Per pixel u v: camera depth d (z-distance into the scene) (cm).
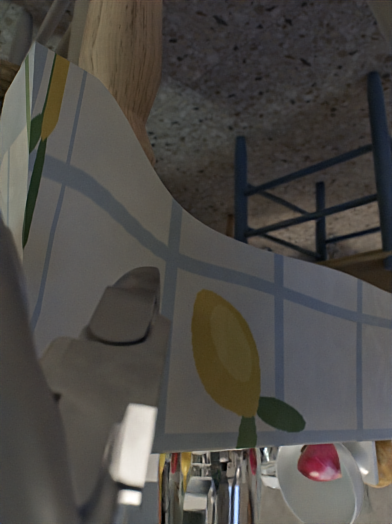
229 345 28.3
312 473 39.1
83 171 22.1
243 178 124.9
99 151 22.7
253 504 37.2
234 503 36.0
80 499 6.7
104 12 35.9
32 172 20.4
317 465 38.9
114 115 23.5
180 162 144.2
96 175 22.5
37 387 6.2
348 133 127.4
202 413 25.8
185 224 27.1
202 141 132.6
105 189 22.8
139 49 35.2
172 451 24.0
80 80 22.3
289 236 203.6
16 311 6.8
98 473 7.2
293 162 142.8
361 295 39.2
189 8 88.7
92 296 21.9
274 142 132.4
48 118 21.1
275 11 88.9
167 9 89.0
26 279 19.8
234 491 36.2
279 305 32.4
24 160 20.7
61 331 20.6
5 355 6.0
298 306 33.6
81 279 21.6
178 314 25.7
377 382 39.4
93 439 7.8
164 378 24.3
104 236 22.6
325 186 157.7
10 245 8.5
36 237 20.3
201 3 87.5
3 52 100.6
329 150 135.9
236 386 28.1
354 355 37.3
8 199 21.9
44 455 5.6
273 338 31.3
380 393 39.4
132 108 34.8
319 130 126.3
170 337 25.0
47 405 6.3
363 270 97.3
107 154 23.0
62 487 5.5
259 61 101.8
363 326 38.9
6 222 21.8
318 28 92.7
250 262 31.4
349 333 37.1
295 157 140.0
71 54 48.1
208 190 162.3
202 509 32.8
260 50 98.7
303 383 32.4
